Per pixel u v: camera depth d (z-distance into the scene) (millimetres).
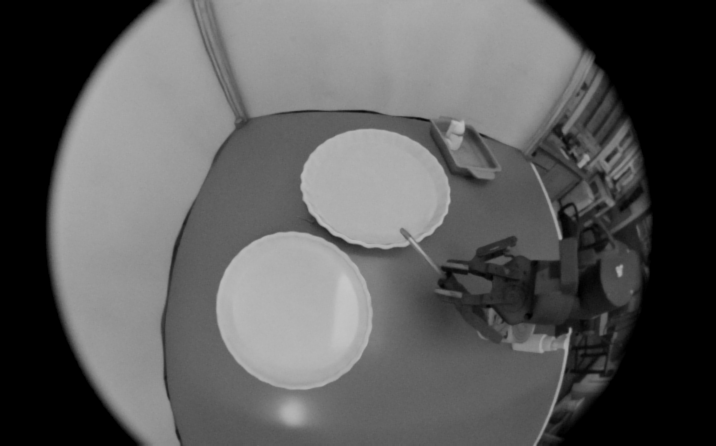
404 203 378
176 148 294
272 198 395
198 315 285
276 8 193
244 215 378
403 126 501
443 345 272
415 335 284
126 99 96
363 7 209
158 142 231
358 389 244
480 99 398
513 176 441
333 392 241
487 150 418
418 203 378
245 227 367
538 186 434
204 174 423
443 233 361
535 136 403
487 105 408
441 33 239
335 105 516
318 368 256
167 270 311
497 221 374
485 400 204
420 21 219
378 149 442
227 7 140
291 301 304
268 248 337
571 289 62
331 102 504
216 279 319
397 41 292
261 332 278
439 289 205
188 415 162
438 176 388
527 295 129
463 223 371
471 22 174
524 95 303
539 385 179
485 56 252
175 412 152
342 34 288
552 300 94
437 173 391
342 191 389
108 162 114
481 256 191
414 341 279
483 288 312
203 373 230
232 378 237
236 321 283
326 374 244
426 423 201
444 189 368
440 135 425
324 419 214
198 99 315
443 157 451
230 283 301
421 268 333
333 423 211
